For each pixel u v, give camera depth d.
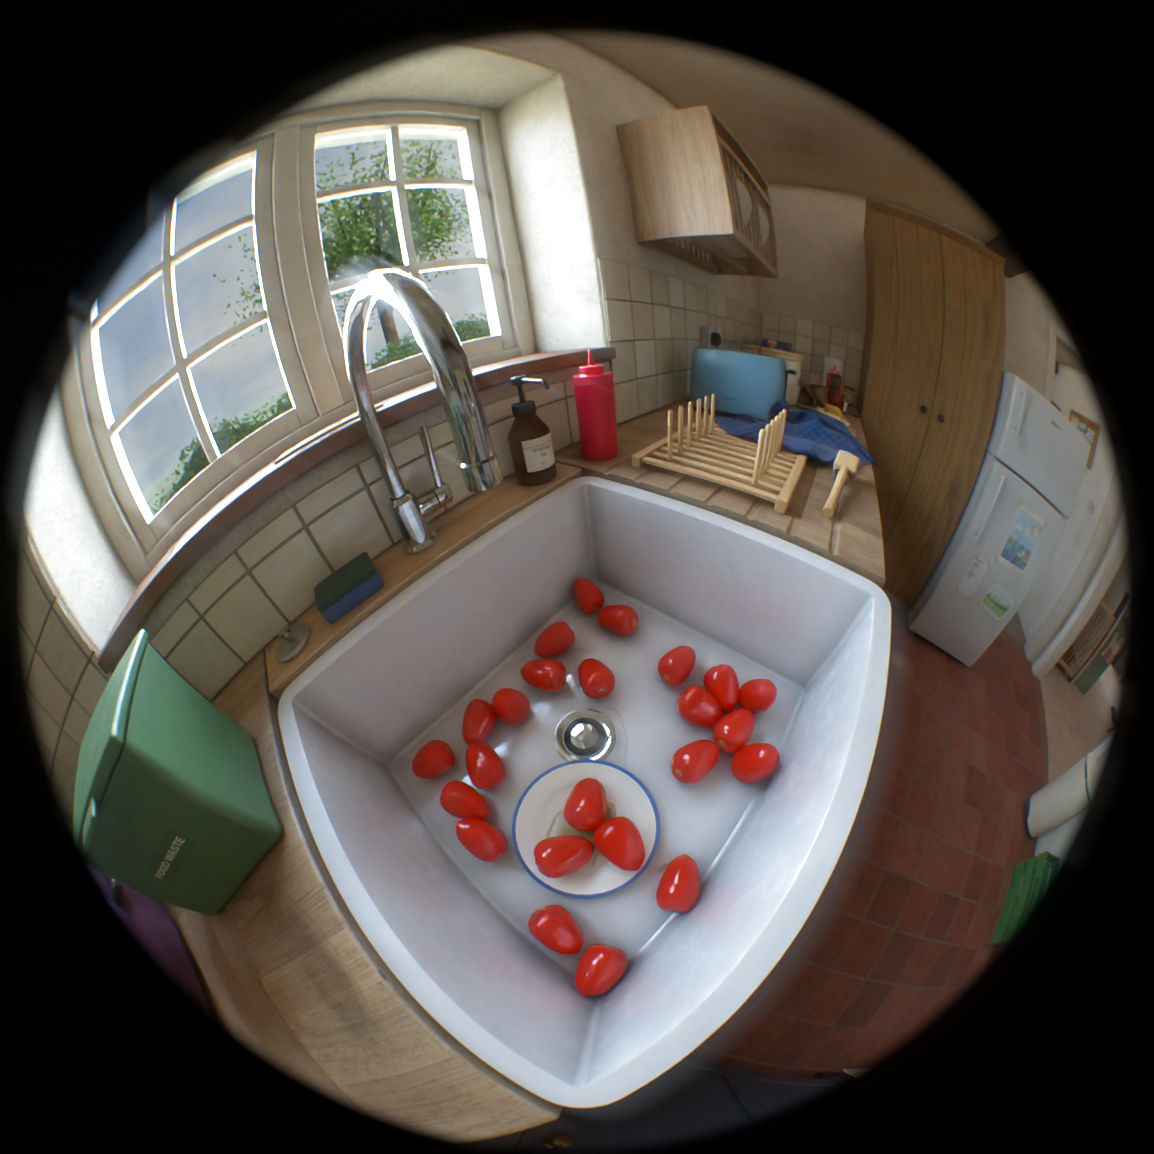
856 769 0.161
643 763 0.400
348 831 0.189
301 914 0.100
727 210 0.289
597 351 0.547
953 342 0.327
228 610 0.261
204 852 0.070
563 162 0.258
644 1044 0.053
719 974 0.090
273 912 0.090
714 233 0.353
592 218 0.367
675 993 0.098
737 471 0.463
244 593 0.277
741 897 0.164
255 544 0.274
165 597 0.176
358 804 0.245
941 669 0.887
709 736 0.411
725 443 0.560
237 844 0.102
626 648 0.543
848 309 0.803
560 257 0.475
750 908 0.138
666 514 0.449
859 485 0.441
